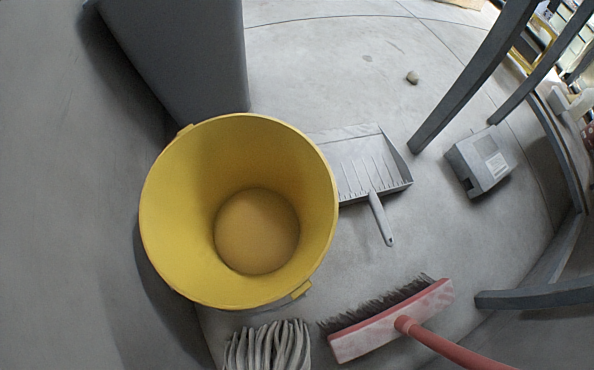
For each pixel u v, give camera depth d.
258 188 0.538
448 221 0.528
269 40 0.773
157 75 0.386
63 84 0.178
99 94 0.275
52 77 0.151
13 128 0.090
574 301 0.133
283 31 0.801
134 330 0.211
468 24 1.045
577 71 0.463
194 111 0.532
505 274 0.466
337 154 0.584
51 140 0.158
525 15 0.159
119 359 0.153
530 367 0.134
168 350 0.259
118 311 0.200
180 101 0.481
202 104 0.521
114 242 0.250
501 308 0.342
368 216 0.529
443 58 0.810
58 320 0.098
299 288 0.248
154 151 0.482
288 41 0.773
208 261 0.398
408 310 0.346
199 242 0.416
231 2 0.309
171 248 0.309
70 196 0.182
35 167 0.127
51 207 0.145
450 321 0.426
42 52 0.119
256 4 0.901
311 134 0.607
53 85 0.156
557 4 0.322
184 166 0.357
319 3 0.922
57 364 0.063
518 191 0.573
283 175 0.451
